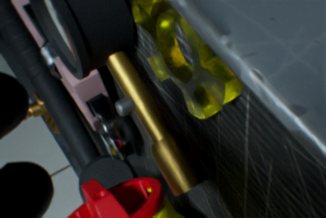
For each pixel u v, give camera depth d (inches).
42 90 15.52
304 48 2.45
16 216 3.24
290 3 2.64
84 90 9.40
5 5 16.59
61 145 20.63
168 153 6.73
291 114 2.21
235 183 6.53
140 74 7.99
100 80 9.48
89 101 9.71
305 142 2.18
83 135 14.94
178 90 6.69
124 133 9.58
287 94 2.26
